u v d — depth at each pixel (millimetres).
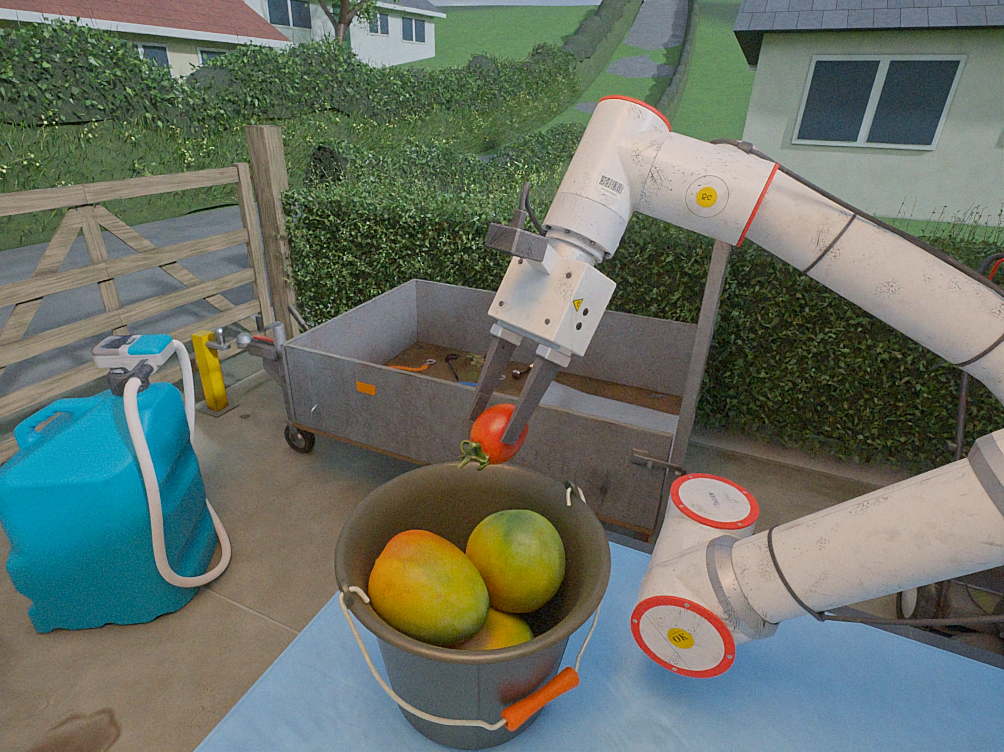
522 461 1589
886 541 512
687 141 517
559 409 1475
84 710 1427
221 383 2744
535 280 559
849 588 539
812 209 565
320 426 1894
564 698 730
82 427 1466
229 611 1709
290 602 1744
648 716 712
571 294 522
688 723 705
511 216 2625
